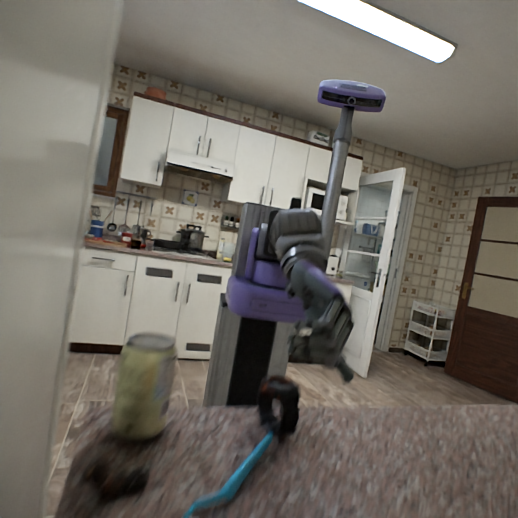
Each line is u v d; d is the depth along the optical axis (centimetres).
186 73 310.5
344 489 38.7
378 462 45.0
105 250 274.8
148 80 325.2
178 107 303.2
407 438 52.6
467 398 331.1
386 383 334.7
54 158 26.8
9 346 23.2
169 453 39.7
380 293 333.0
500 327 358.1
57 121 25.9
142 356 39.4
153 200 337.6
